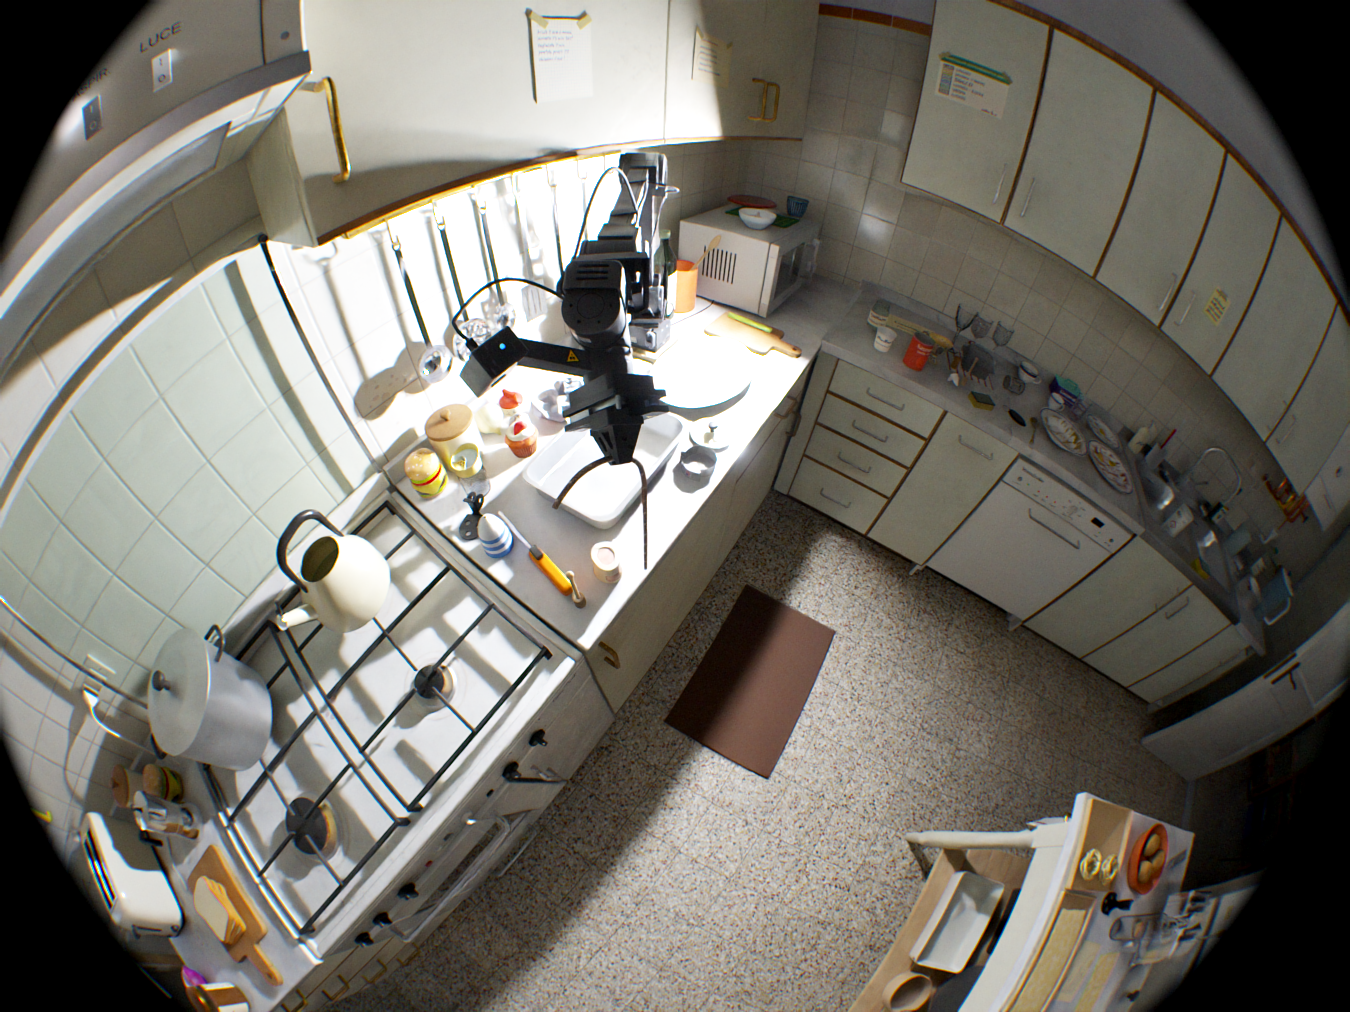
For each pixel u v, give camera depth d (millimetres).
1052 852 416
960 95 648
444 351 747
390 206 311
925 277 1366
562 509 804
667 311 1230
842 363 1270
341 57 162
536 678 621
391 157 278
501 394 1000
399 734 532
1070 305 1023
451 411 817
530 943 780
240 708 387
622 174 401
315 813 392
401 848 412
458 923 783
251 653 550
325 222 262
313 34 121
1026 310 1167
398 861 388
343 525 712
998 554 1312
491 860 752
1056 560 1141
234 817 320
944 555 1492
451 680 598
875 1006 476
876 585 1666
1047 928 251
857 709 1336
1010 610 1416
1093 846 333
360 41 163
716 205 1428
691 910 899
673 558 899
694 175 1213
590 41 350
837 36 862
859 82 967
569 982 695
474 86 293
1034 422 1067
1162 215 430
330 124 203
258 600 559
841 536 1824
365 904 322
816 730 1294
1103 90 328
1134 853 263
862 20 762
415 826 441
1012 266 1103
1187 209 343
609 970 741
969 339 1385
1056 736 1145
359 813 431
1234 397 469
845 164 1241
